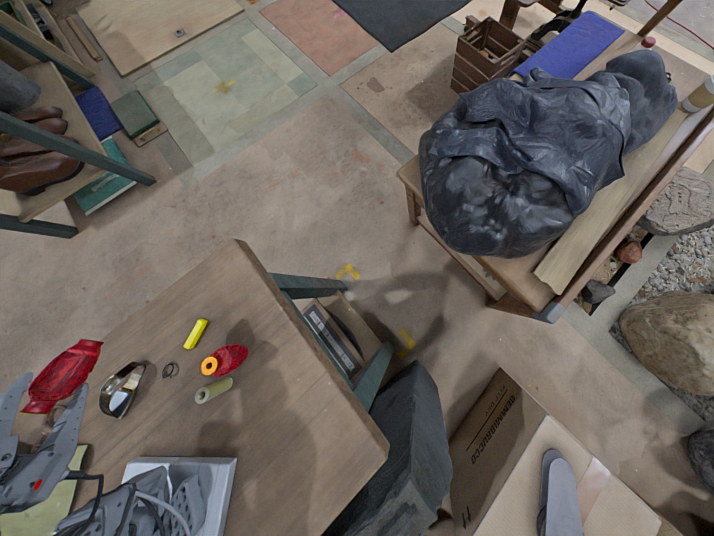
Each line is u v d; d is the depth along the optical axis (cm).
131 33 189.8
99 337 121.5
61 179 123.9
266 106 166.0
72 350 29.8
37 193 123.1
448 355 115.6
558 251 69.6
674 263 129.1
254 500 36.4
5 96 133.8
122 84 175.3
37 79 149.3
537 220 59.1
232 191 145.9
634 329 109.0
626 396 108.8
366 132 157.3
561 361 113.7
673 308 102.4
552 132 60.2
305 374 41.5
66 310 126.0
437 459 52.1
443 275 127.5
